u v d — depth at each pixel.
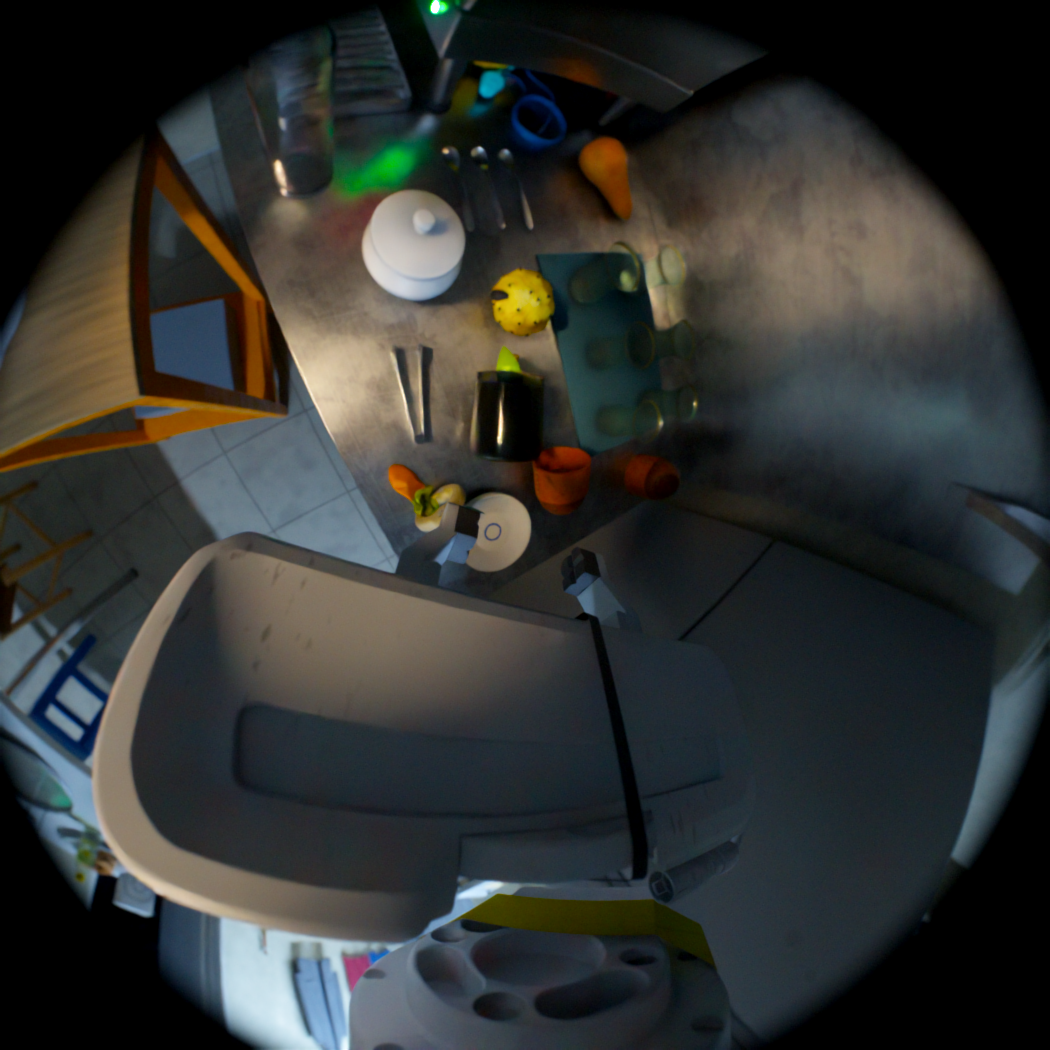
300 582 0.060
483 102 0.182
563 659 0.080
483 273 0.287
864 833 0.116
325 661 0.053
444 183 0.222
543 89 0.189
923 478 0.207
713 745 0.086
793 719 0.223
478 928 0.057
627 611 0.118
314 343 0.242
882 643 0.228
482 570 0.405
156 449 0.649
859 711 0.193
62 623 0.547
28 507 0.389
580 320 0.360
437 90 0.144
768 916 0.109
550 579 0.540
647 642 0.101
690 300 0.380
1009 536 0.116
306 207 0.179
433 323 0.288
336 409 0.277
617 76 0.131
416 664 0.062
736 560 0.429
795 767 0.189
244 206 0.149
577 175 0.270
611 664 0.087
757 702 0.254
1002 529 0.124
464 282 0.283
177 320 0.434
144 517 0.685
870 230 0.131
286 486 0.921
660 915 0.052
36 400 0.110
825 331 0.244
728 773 0.078
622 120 0.243
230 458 0.794
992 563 0.141
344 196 0.189
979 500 0.142
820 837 0.135
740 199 0.225
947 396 0.148
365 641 0.060
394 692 0.056
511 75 0.166
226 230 0.502
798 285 0.240
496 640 0.075
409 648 0.063
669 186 0.282
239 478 0.830
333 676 0.052
